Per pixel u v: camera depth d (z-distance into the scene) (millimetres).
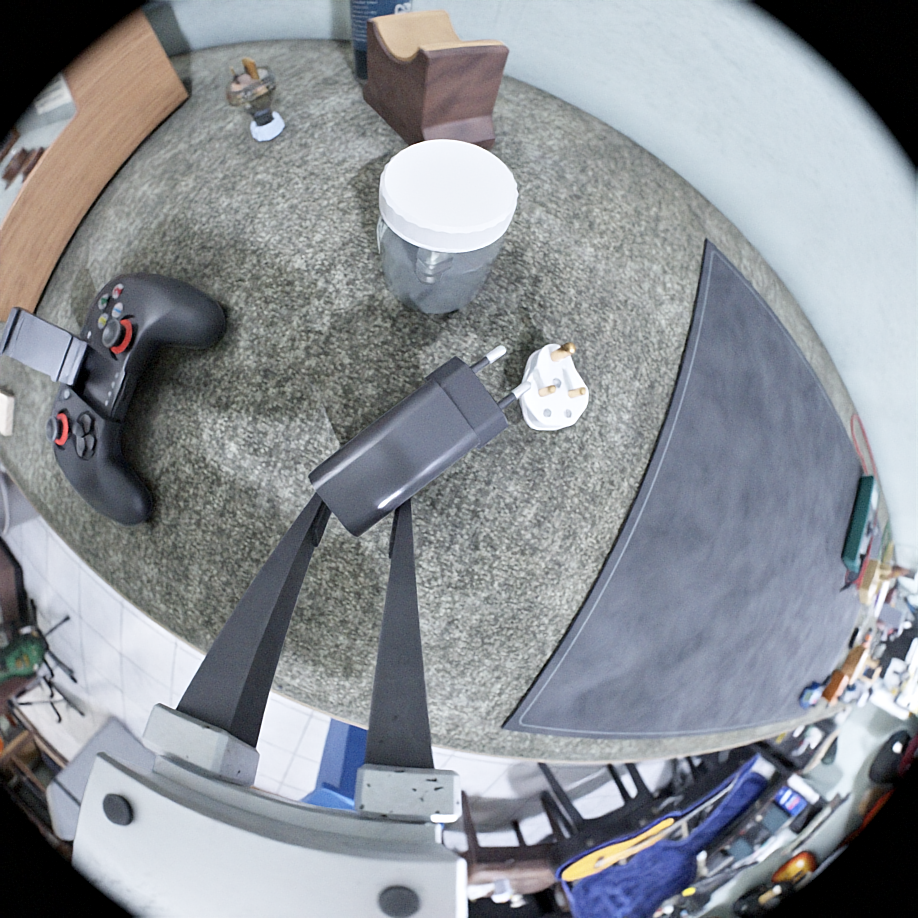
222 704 52
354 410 192
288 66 157
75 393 129
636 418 216
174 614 181
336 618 197
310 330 186
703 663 241
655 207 211
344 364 190
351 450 111
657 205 212
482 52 98
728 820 538
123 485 149
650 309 214
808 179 111
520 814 1162
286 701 980
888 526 356
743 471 231
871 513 259
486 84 128
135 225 156
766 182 152
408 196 107
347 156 179
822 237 149
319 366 188
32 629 742
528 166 196
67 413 131
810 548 262
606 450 214
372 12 89
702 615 234
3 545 692
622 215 207
